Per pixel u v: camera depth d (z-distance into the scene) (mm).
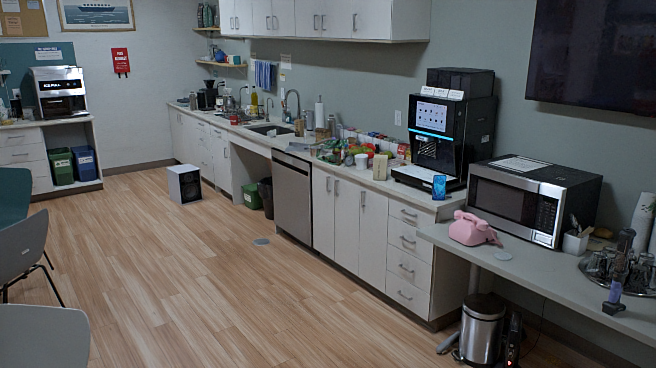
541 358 2746
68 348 1799
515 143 2881
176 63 6239
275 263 3853
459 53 3090
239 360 2742
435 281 2838
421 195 2808
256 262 3871
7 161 4918
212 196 5363
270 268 3774
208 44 6369
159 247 4140
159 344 2883
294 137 4263
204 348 2845
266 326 3050
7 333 1826
